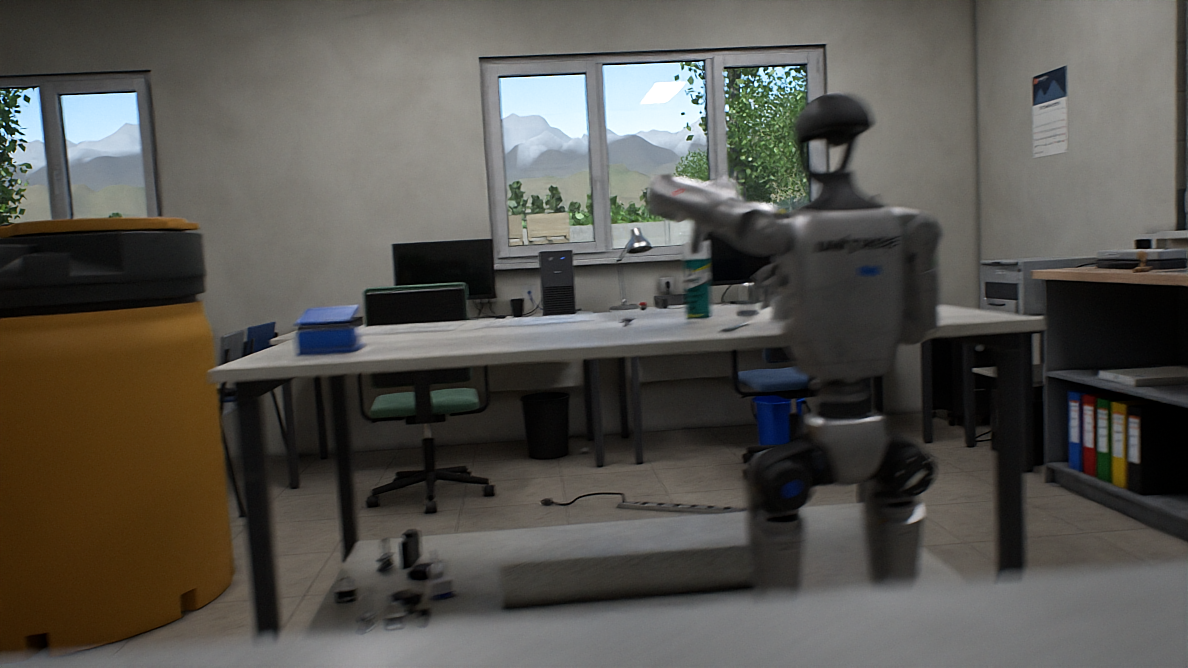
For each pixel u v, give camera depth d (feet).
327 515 12.872
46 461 8.422
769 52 17.304
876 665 1.031
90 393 8.595
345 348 5.991
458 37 16.680
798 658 1.059
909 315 5.401
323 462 16.350
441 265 16.021
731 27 17.050
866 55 17.291
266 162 16.599
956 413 16.236
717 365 17.055
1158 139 12.610
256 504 5.638
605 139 17.199
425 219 16.905
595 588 6.541
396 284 15.989
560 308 15.311
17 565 8.396
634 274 17.293
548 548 7.877
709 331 6.133
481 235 17.009
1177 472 10.758
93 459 8.629
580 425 17.452
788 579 5.253
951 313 6.494
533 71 16.922
